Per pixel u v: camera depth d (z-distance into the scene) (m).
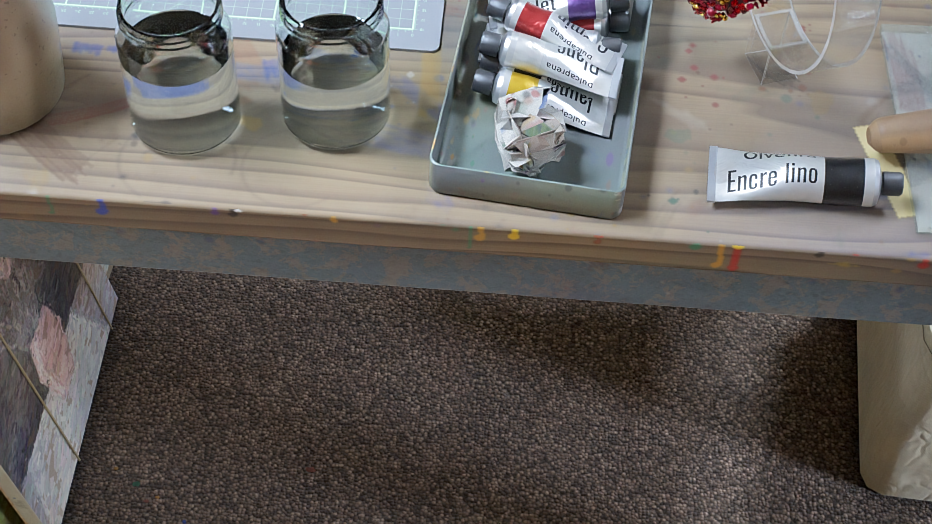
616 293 1.142
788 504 1.741
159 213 1.016
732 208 1.022
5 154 1.029
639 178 1.035
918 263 1.006
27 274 1.623
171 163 1.029
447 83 1.082
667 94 1.083
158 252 1.139
